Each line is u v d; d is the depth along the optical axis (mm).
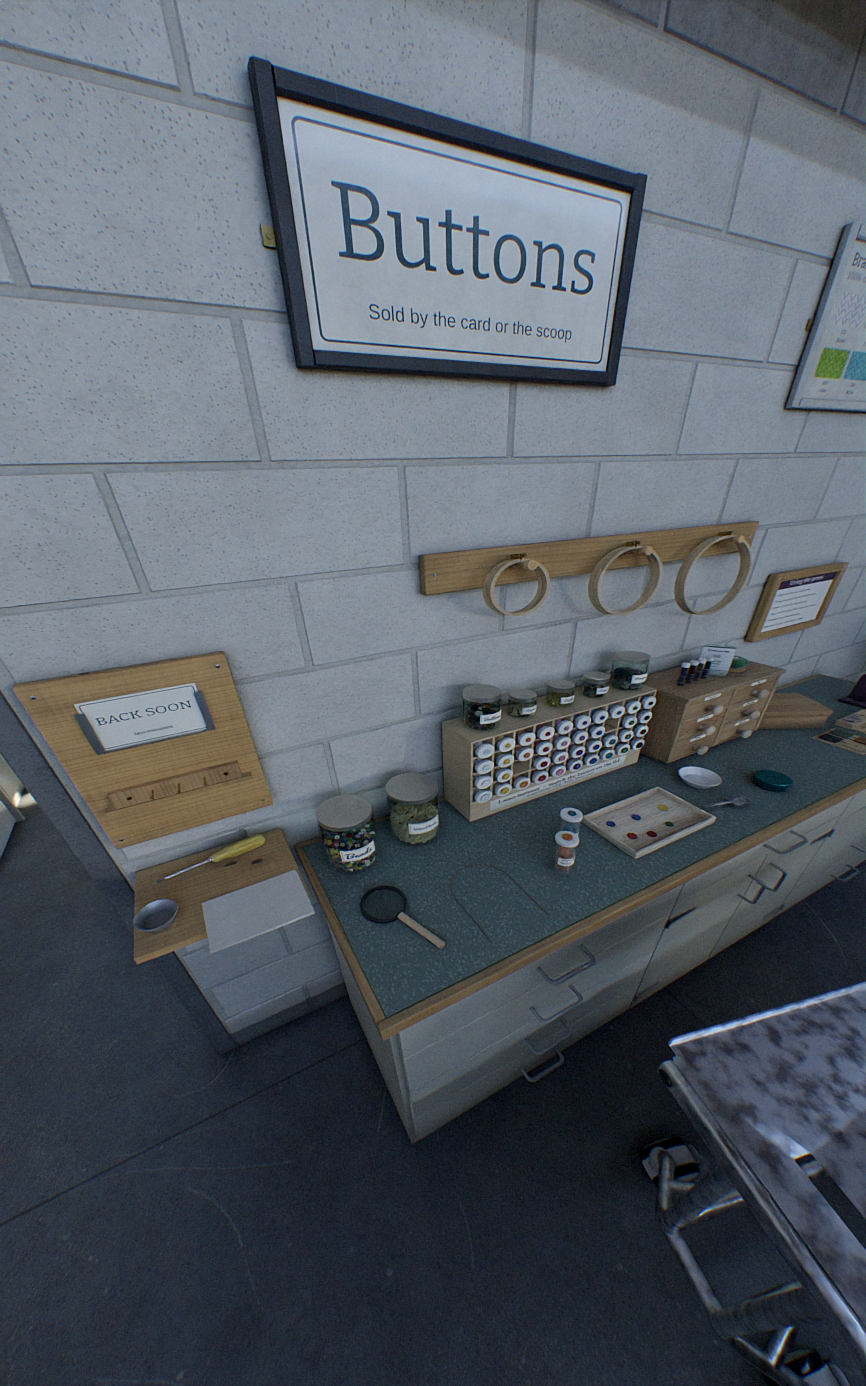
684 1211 717
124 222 476
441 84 528
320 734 897
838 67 706
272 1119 1140
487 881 885
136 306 511
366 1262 918
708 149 684
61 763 694
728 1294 860
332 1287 891
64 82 421
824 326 918
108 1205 1012
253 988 1198
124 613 651
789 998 1347
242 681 778
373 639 844
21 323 480
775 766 1195
